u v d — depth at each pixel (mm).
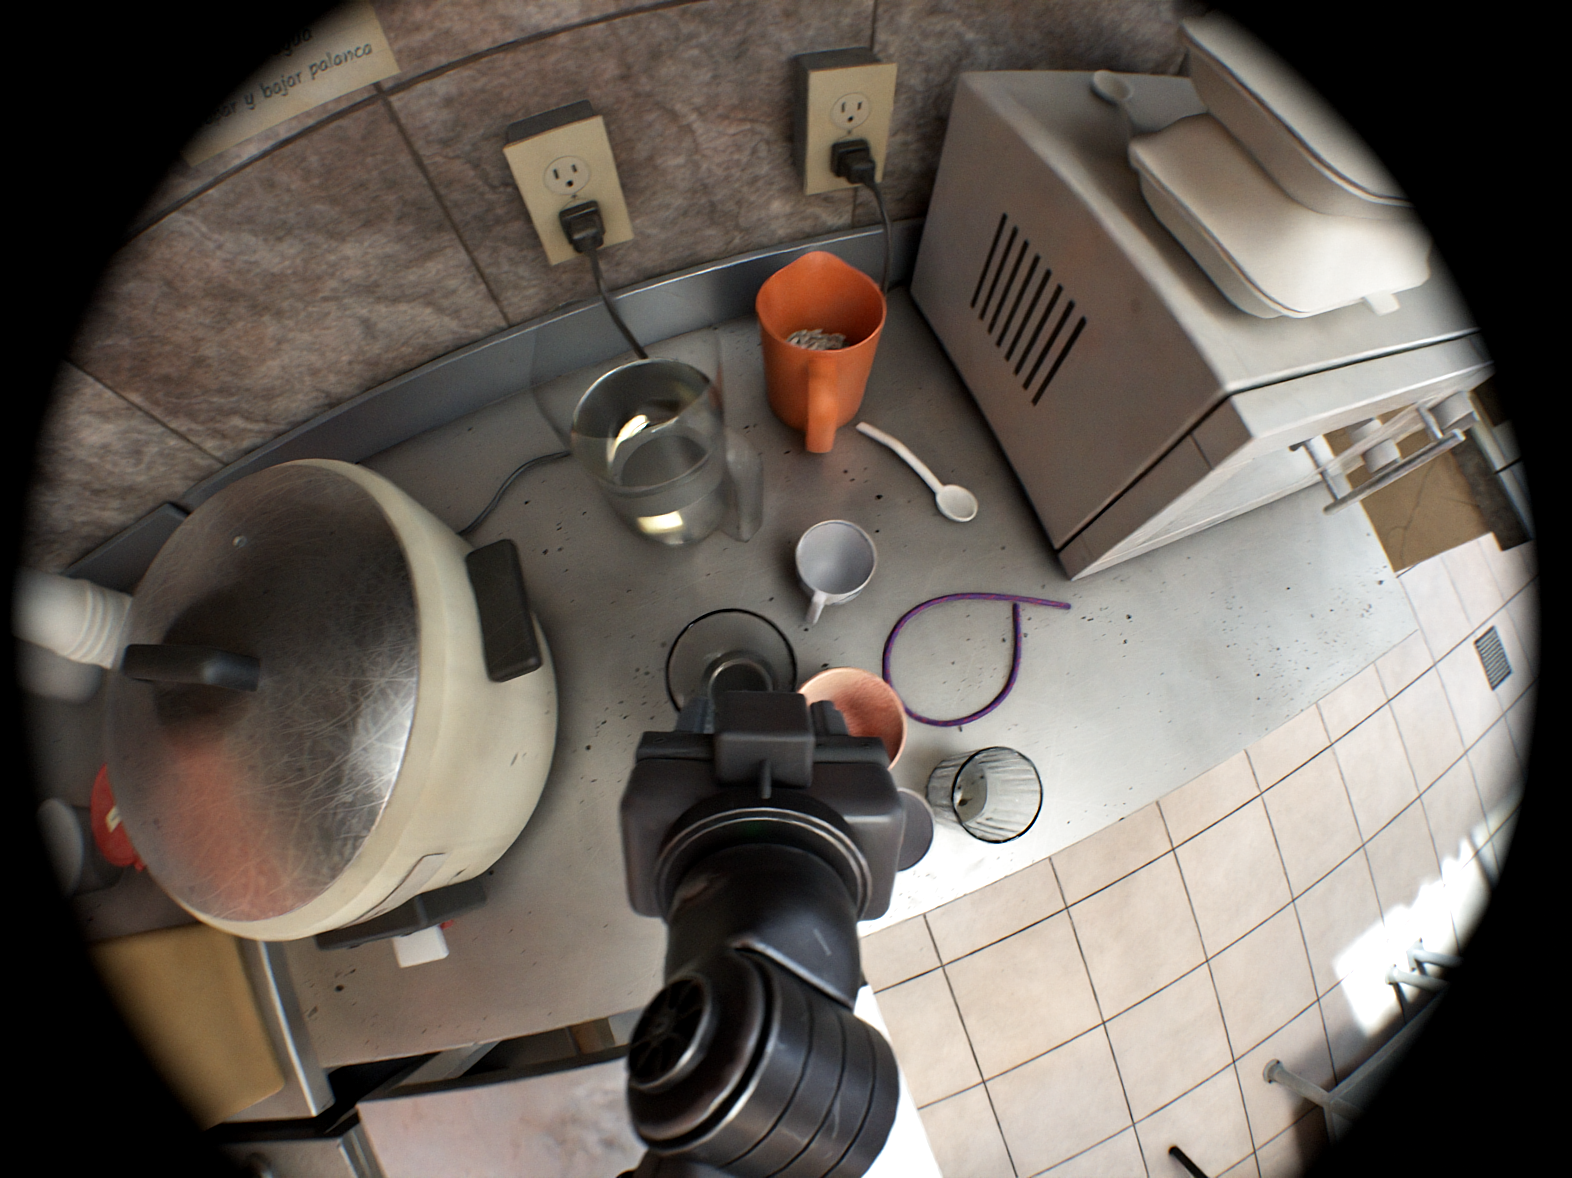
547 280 480
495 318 496
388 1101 427
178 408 397
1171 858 1277
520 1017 430
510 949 445
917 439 556
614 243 424
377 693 282
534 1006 433
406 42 243
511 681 382
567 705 497
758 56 338
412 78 267
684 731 247
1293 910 1220
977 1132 1122
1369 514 833
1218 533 531
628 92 337
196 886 254
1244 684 491
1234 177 226
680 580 524
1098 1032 1175
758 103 378
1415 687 1360
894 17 326
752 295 570
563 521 540
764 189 464
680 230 481
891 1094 109
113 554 476
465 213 382
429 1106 428
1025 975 1222
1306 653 497
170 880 256
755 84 361
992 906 1267
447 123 307
